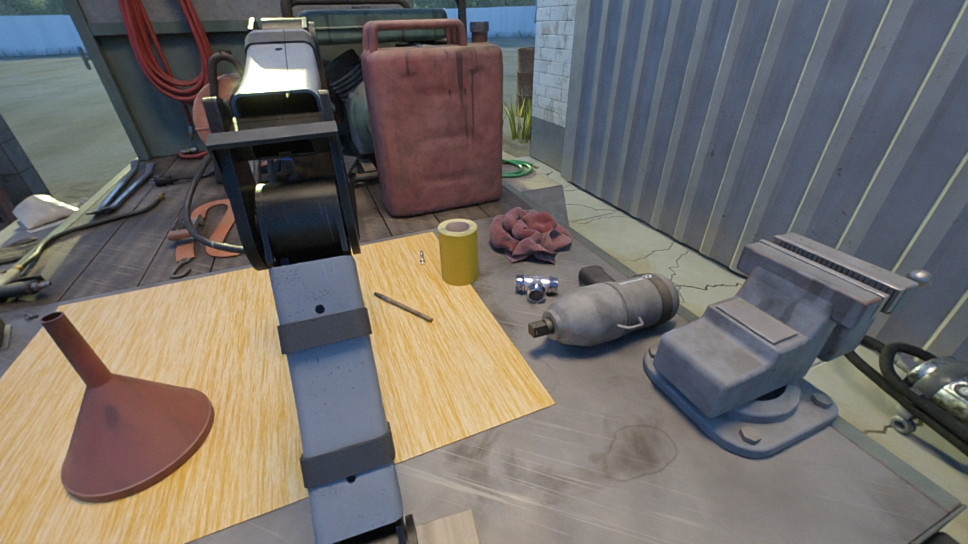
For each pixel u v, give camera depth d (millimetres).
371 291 805
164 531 429
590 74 2884
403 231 1039
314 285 285
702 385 487
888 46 1402
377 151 1052
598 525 425
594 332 604
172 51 1564
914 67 1367
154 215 1170
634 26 2425
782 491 451
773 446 479
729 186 2067
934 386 1239
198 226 1053
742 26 1835
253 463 494
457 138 1049
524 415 546
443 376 607
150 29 1467
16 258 1056
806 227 1773
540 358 637
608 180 2958
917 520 422
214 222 1115
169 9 1483
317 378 286
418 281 832
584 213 2906
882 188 1502
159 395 500
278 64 345
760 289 533
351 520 268
